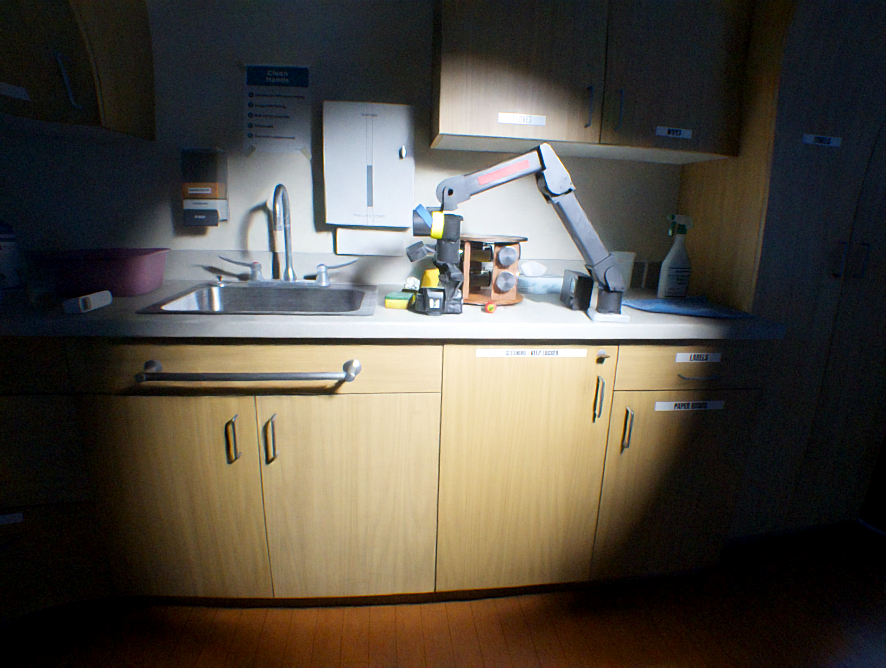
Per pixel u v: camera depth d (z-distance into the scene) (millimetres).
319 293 1545
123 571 1242
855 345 1519
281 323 1096
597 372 1277
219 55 1483
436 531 1356
